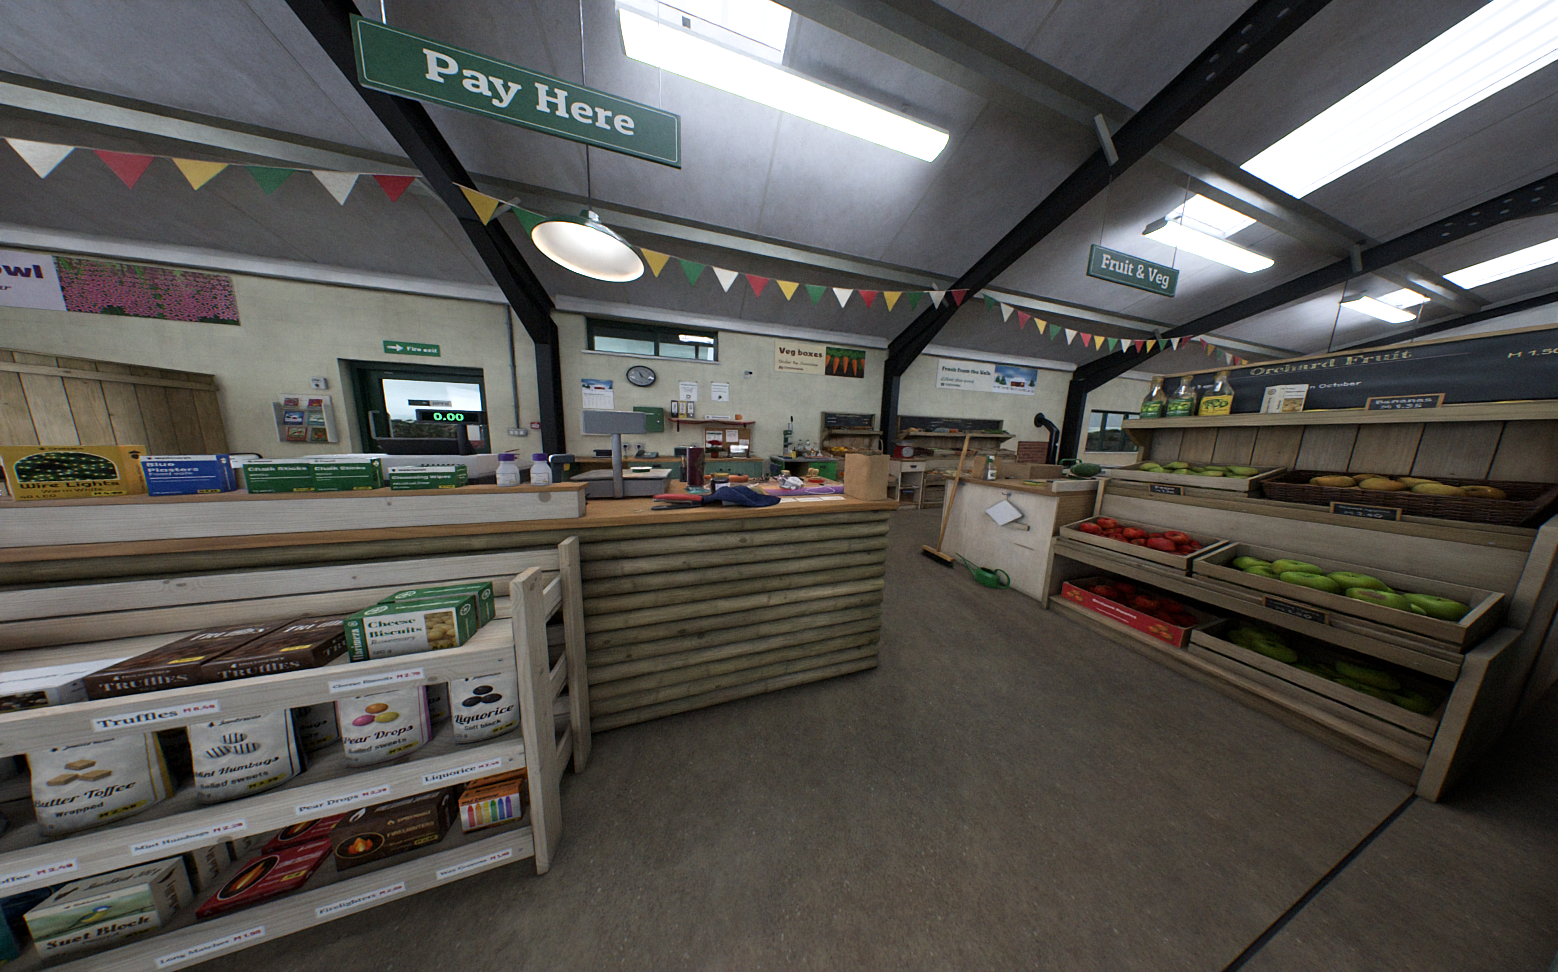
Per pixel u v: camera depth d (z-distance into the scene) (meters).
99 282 2.176
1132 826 0.677
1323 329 4.499
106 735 0.396
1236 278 3.292
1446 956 0.510
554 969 0.484
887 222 2.405
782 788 0.740
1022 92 1.626
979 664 1.163
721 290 3.010
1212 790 0.751
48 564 0.536
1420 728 0.775
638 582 0.834
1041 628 1.396
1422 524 0.870
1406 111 1.937
